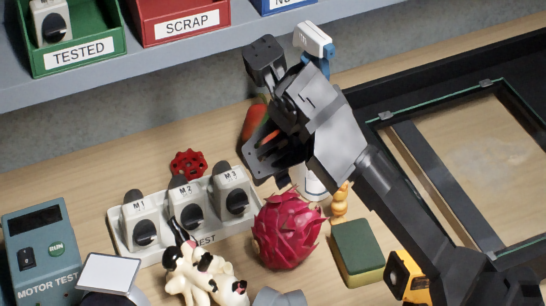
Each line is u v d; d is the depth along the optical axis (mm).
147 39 1353
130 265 1197
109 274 1187
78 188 1515
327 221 1445
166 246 1405
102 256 1212
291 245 1322
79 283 1178
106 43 1325
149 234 1369
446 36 1843
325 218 1364
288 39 1683
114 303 1196
